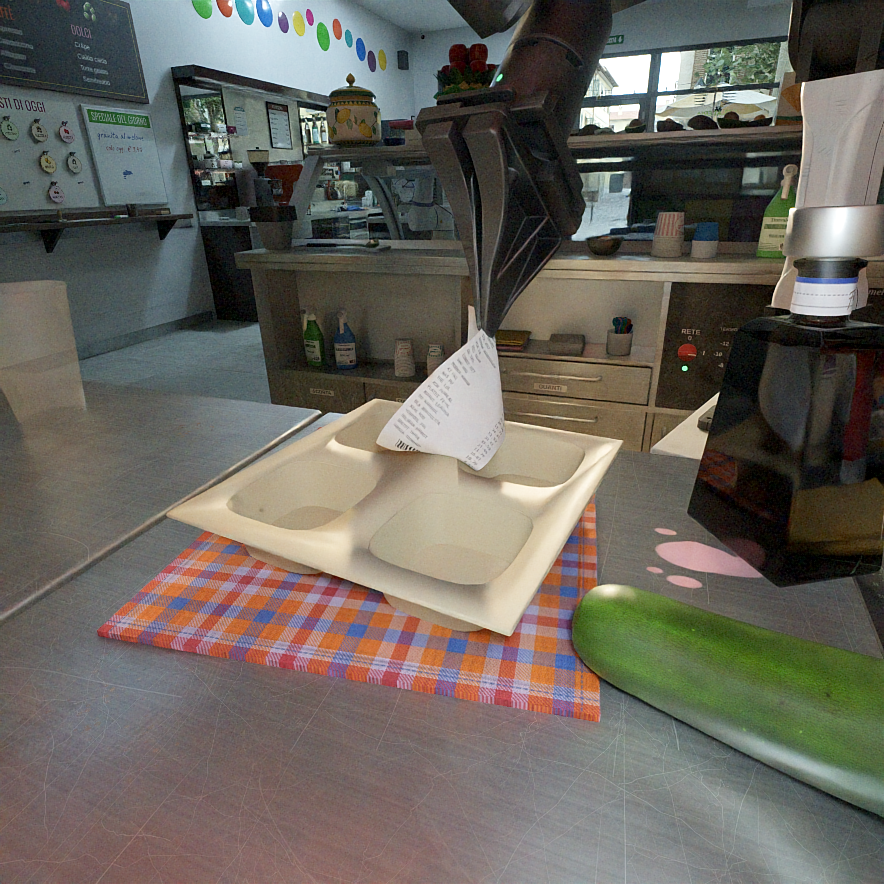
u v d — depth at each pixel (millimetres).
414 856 181
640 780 202
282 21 5926
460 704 234
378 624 271
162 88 4705
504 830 188
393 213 3065
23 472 440
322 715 230
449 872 176
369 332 2302
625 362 1793
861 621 271
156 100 4667
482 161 311
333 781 204
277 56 5932
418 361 2273
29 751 218
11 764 214
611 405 1862
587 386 1865
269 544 278
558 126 316
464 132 301
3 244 3737
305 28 6290
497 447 364
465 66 2185
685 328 1689
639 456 440
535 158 337
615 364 1987
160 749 218
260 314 2231
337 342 2227
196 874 178
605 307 1934
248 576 308
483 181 320
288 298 2299
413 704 234
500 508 308
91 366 4174
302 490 367
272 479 352
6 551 342
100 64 4160
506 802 196
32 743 222
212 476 426
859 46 442
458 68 2175
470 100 312
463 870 177
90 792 203
